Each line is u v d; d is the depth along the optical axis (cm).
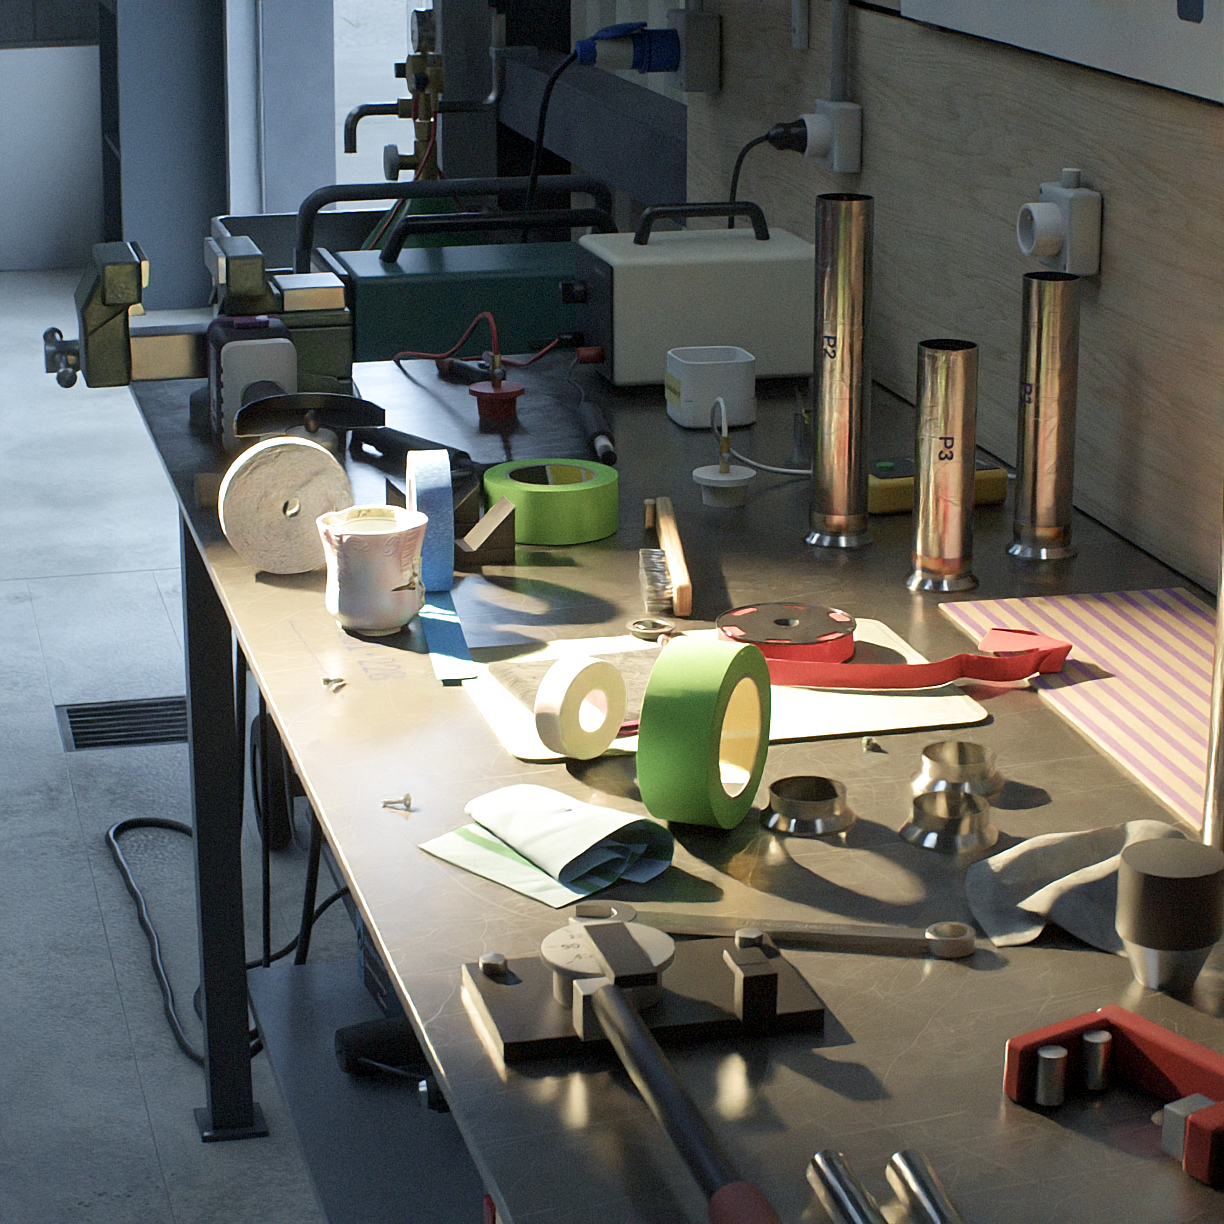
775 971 156.8
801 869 181.8
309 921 349.3
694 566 248.1
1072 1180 141.6
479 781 197.2
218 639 325.2
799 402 281.3
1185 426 242.5
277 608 236.1
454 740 205.2
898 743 204.6
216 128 828.8
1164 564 248.9
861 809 192.0
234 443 281.6
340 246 501.0
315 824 345.5
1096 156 256.0
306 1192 328.4
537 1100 150.7
